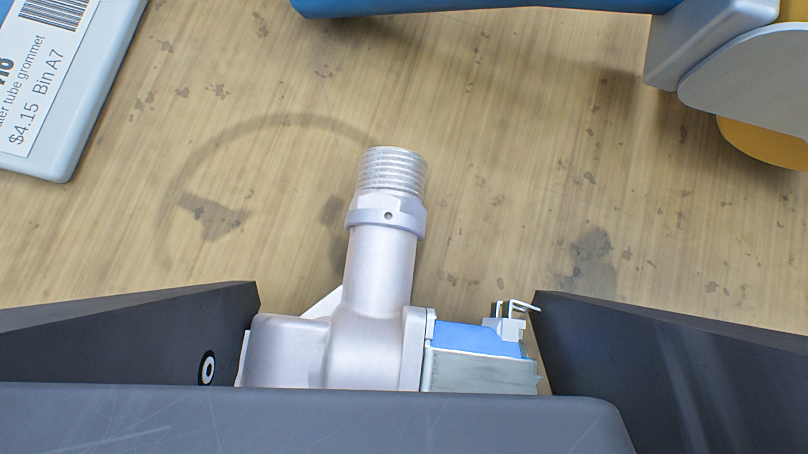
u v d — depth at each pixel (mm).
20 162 131
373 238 116
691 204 159
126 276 135
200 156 145
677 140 164
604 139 161
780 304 154
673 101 167
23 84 136
